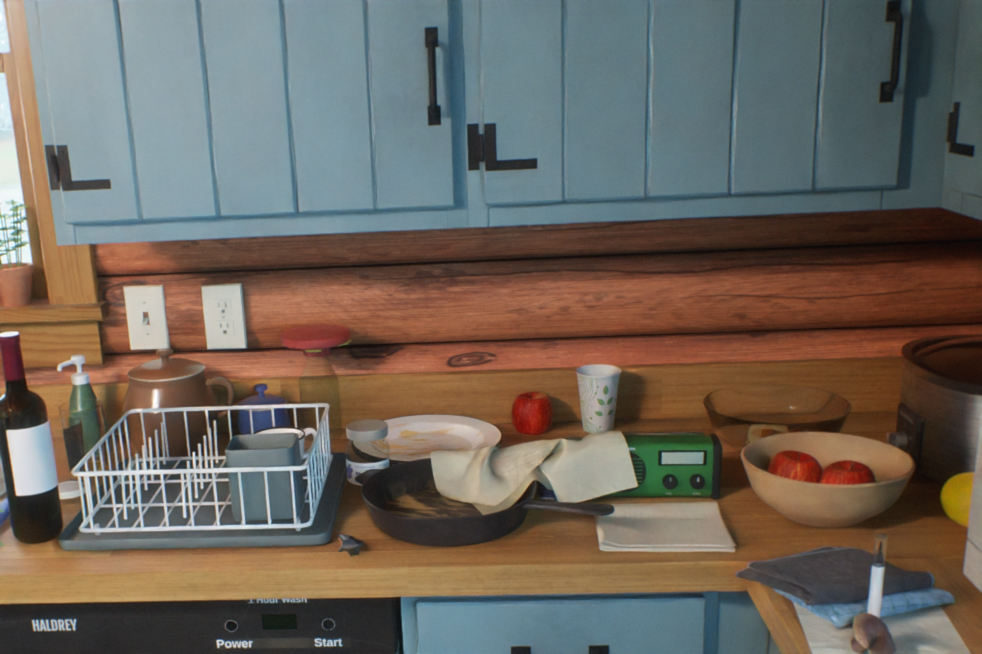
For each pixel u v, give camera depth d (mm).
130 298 2134
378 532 1678
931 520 1614
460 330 2127
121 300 2146
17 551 1682
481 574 1553
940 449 1682
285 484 1650
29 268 2119
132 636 1669
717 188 1681
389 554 1601
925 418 1707
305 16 1647
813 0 1594
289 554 1620
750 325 2094
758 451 1707
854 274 2038
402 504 1762
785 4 1598
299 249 2088
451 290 2098
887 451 1661
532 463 1745
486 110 1669
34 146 2041
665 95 1646
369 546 1631
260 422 2053
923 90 1640
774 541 1574
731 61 1626
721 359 2100
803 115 1641
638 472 1728
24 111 2023
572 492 1712
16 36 1985
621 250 2068
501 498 1719
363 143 1696
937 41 1619
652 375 2088
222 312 2113
